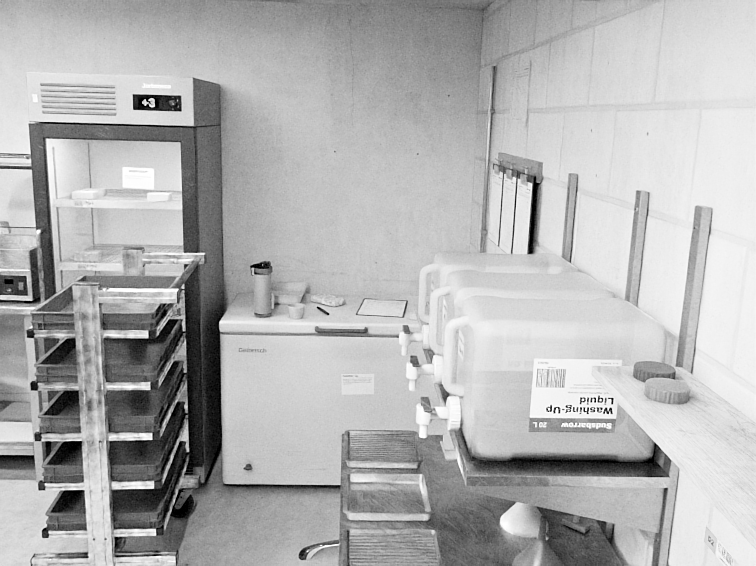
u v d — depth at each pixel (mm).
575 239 2125
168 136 3092
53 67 3669
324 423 3438
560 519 1834
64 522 2622
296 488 3572
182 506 3264
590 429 1445
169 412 2756
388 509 1849
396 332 3352
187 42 3667
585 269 2023
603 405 1435
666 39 1536
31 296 3374
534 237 2585
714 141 1323
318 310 3541
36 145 3079
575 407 1434
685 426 1111
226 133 3770
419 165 3842
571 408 1434
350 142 3803
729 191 1268
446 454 2159
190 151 3108
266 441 3447
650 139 1605
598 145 1941
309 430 3443
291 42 3686
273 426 3432
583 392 1428
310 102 3752
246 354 3352
